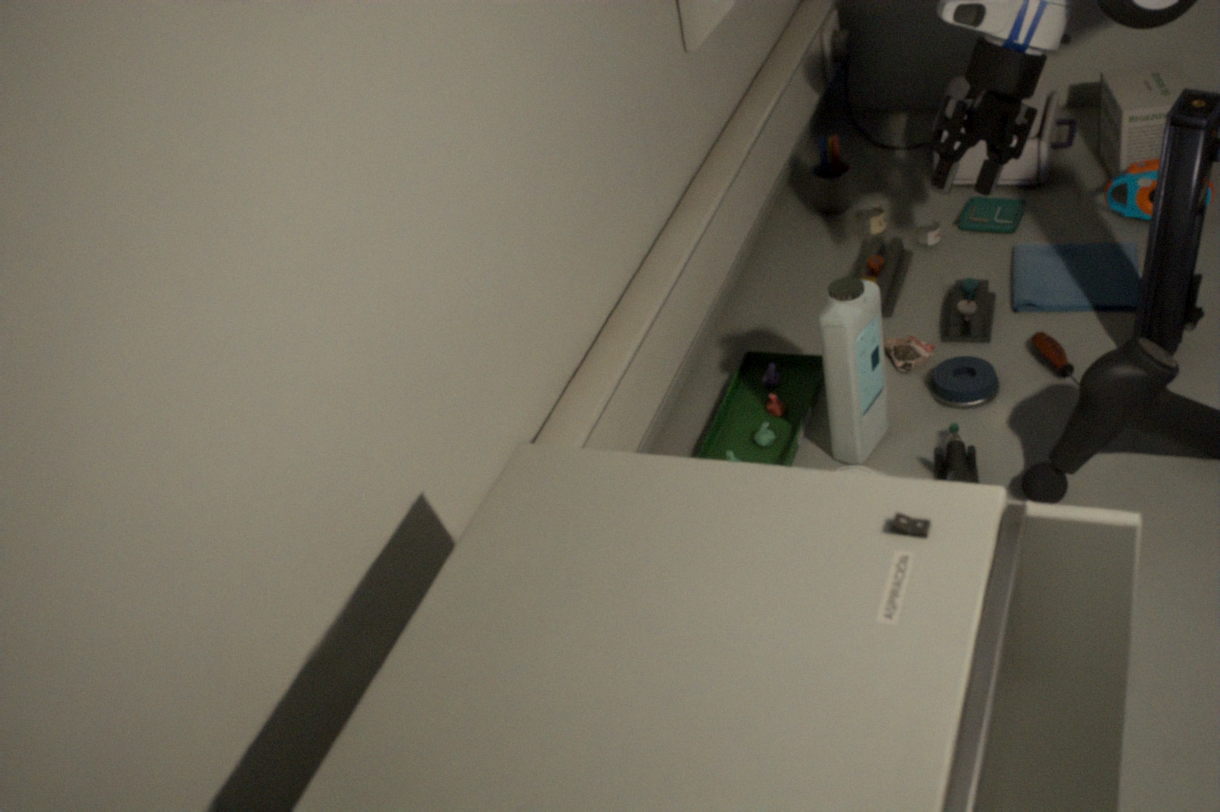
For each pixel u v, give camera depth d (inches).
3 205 26.47
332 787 29.30
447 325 43.38
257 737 35.56
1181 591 48.19
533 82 47.77
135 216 29.91
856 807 26.46
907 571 31.26
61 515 28.53
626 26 55.28
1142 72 70.48
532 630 32.01
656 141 59.44
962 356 60.16
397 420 40.96
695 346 64.78
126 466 30.25
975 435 57.04
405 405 41.33
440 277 42.73
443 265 42.85
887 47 80.69
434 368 42.81
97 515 29.52
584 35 51.50
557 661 31.06
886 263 67.12
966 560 31.21
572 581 33.10
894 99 82.64
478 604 33.07
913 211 72.64
